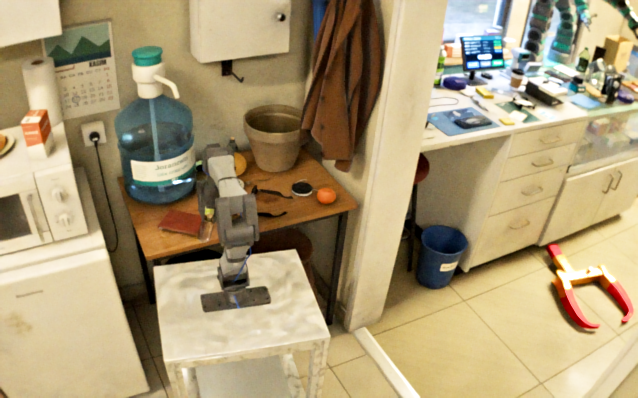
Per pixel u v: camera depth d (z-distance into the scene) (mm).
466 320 2464
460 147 2416
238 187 1279
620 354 1035
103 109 1805
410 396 2104
